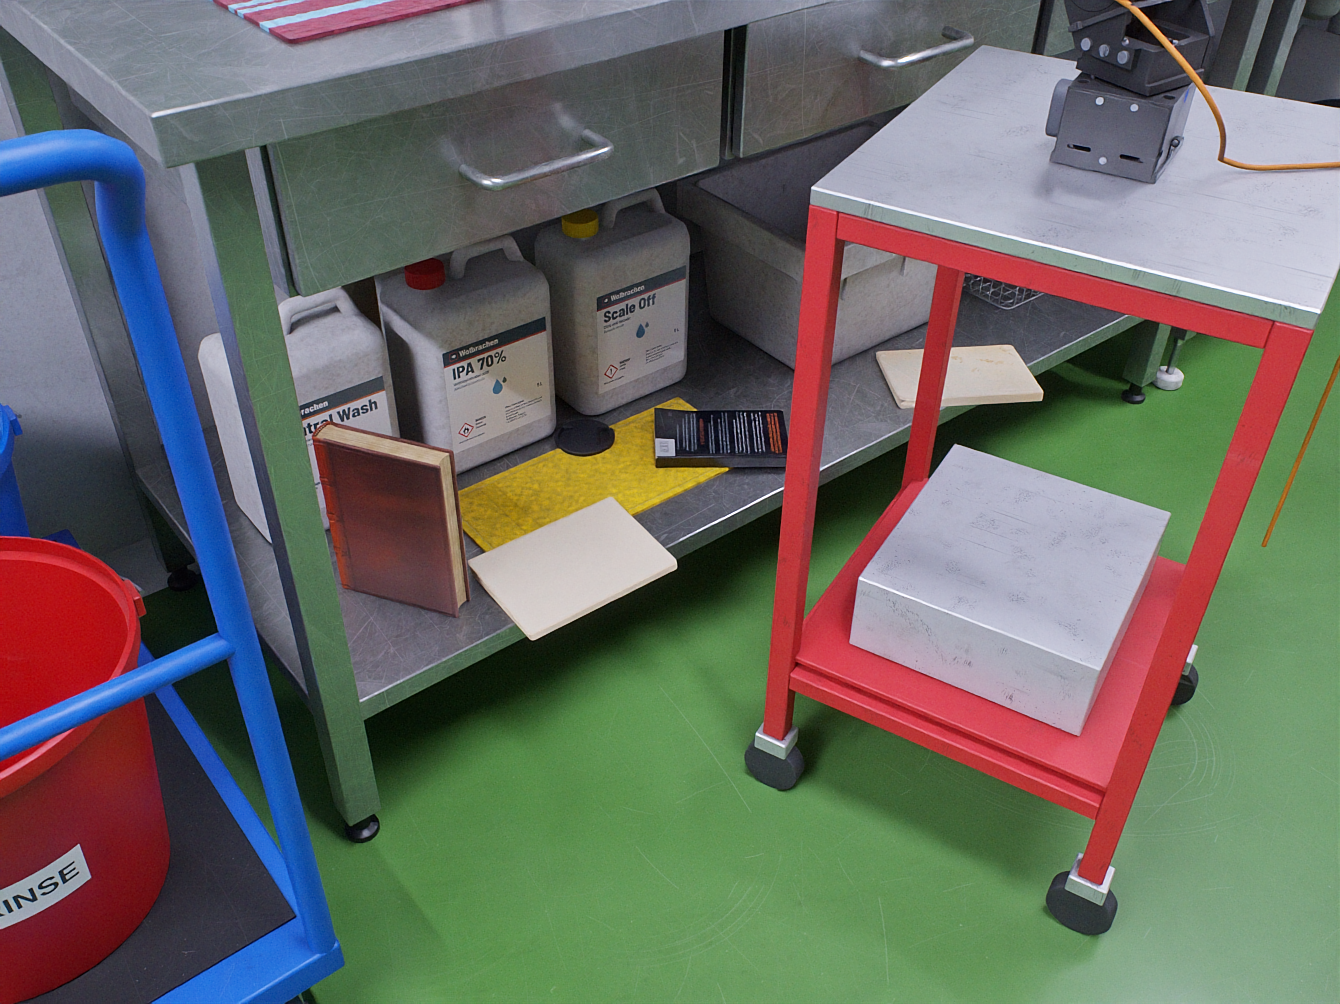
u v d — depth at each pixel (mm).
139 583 1782
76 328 1574
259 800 1496
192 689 1634
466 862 1431
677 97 1183
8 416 1310
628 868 1427
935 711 1328
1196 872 1437
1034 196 1035
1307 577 1837
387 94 966
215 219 961
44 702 1240
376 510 1365
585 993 1308
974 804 1505
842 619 1436
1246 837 1476
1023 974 1333
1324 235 983
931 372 1544
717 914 1383
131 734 1070
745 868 1429
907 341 1920
